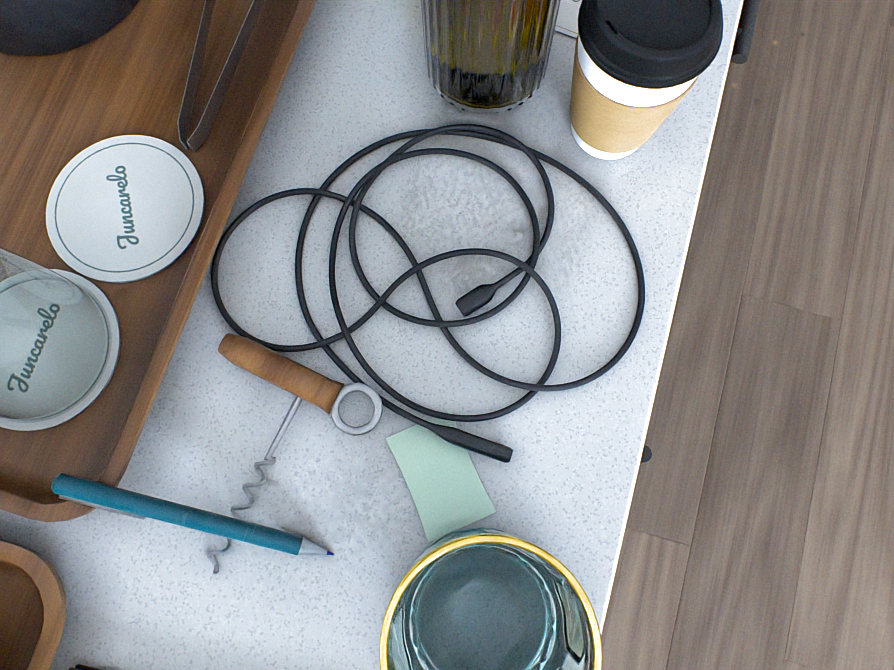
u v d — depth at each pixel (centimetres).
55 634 33.1
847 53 138.6
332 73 42.7
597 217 40.4
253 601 35.8
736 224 130.6
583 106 36.4
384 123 41.9
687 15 31.3
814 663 113.2
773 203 131.5
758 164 133.3
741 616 114.9
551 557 27.0
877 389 123.3
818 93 136.6
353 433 36.7
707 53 31.3
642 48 30.5
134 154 40.8
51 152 41.1
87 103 41.8
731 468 120.4
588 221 40.3
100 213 39.9
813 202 131.4
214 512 36.8
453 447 37.2
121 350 38.3
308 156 41.4
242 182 38.8
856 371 124.0
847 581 116.0
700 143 41.4
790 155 133.7
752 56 138.6
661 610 115.2
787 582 116.0
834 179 132.5
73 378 37.8
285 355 38.7
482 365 38.0
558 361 38.5
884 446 121.0
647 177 40.9
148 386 35.8
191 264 37.3
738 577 116.3
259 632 35.4
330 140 41.6
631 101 33.4
